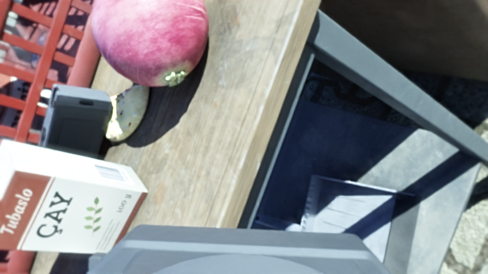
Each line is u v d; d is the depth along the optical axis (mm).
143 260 145
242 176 329
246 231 175
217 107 359
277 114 336
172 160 385
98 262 159
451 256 943
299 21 324
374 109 1152
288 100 384
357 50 422
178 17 329
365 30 822
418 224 790
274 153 391
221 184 335
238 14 367
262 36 341
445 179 775
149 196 397
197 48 350
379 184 860
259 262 94
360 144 909
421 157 814
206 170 351
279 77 326
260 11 349
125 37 325
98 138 448
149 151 414
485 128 955
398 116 1100
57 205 352
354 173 904
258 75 334
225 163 337
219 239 163
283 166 1039
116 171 402
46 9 701
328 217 919
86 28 512
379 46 908
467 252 921
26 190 331
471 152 699
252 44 347
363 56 431
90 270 159
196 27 342
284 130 392
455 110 1006
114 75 499
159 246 157
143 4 320
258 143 331
